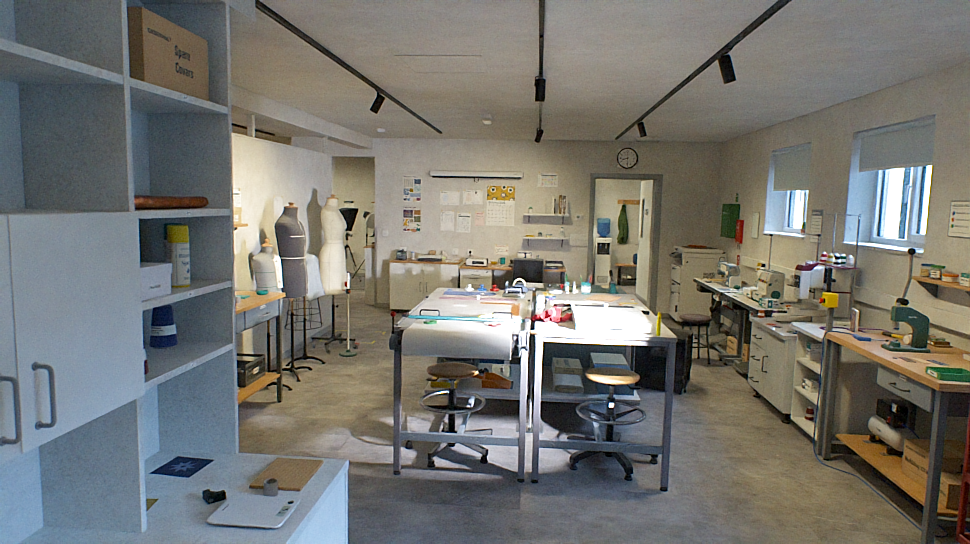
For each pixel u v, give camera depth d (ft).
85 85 5.279
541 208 30.587
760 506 11.532
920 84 14.102
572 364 16.172
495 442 12.283
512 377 16.249
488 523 10.721
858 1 9.075
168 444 7.497
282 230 18.242
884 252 15.355
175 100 6.094
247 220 18.400
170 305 6.966
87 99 5.291
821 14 9.722
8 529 5.367
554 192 30.447
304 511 6.130
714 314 25.626
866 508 11.540
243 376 15.451
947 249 12.998
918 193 15.146
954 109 12.913
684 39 11.358
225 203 7.116
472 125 25.036
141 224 7.038
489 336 11.463
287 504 6.141
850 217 17.303
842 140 17.670
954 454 10.873
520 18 10.267
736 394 18.356
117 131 5.295
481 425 15.390
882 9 9.416
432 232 31.218
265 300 15.424
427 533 10.359
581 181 30.271
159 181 7.163
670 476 12.725
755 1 9.170
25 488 5.534
